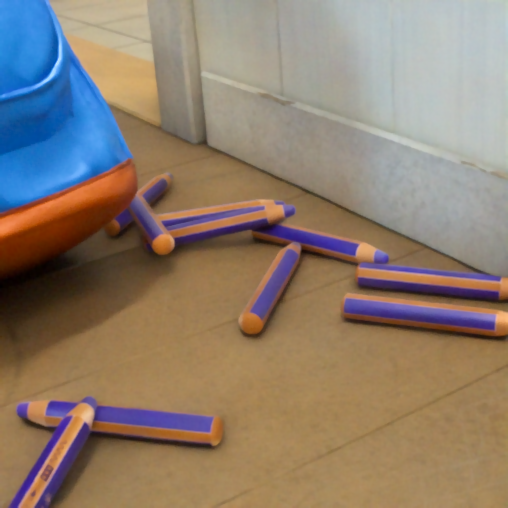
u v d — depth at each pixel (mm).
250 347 521
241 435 445
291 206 635
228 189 754
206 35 816
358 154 658
